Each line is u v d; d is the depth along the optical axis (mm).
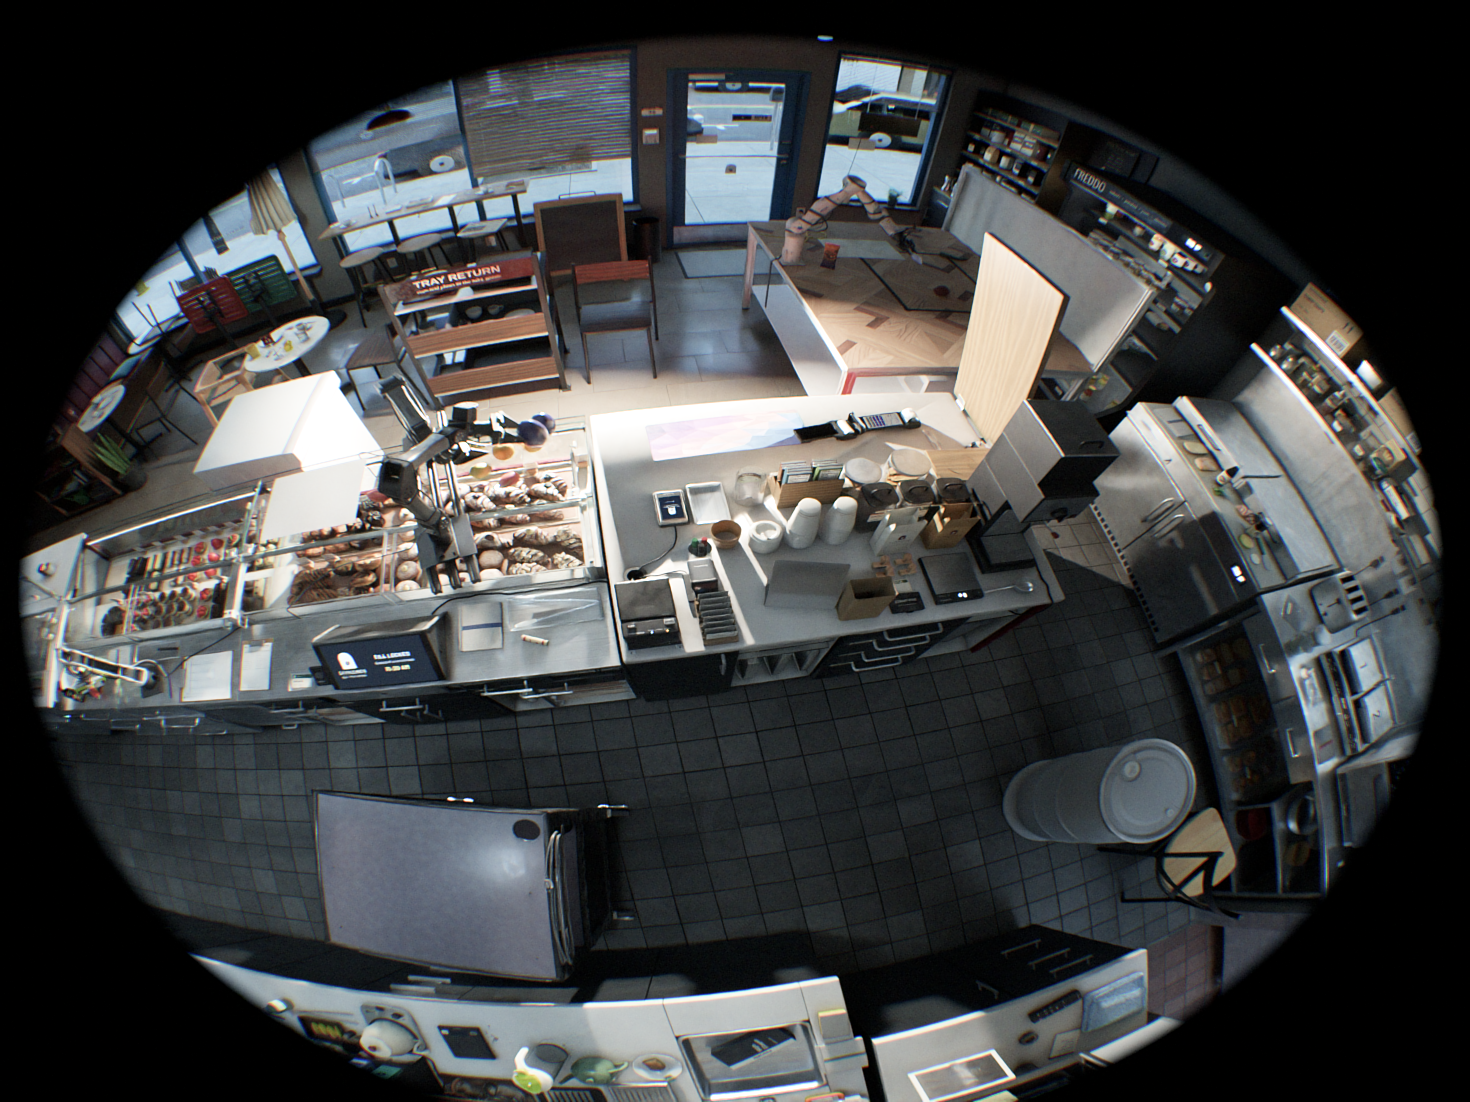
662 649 1734
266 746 2282
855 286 2639
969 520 1739
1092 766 1825
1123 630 2766
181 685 1610
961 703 2567
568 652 1791
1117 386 3086
